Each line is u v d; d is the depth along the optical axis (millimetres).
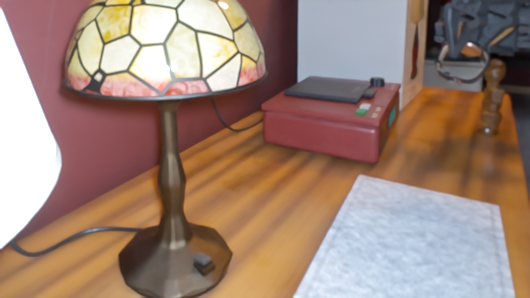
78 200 572
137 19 306
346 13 981
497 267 395
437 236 447
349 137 645
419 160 656
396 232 458
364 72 973
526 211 496
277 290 380
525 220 478
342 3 985
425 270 394
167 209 411
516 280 381
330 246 436
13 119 150
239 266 416
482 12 516
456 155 670
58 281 404
